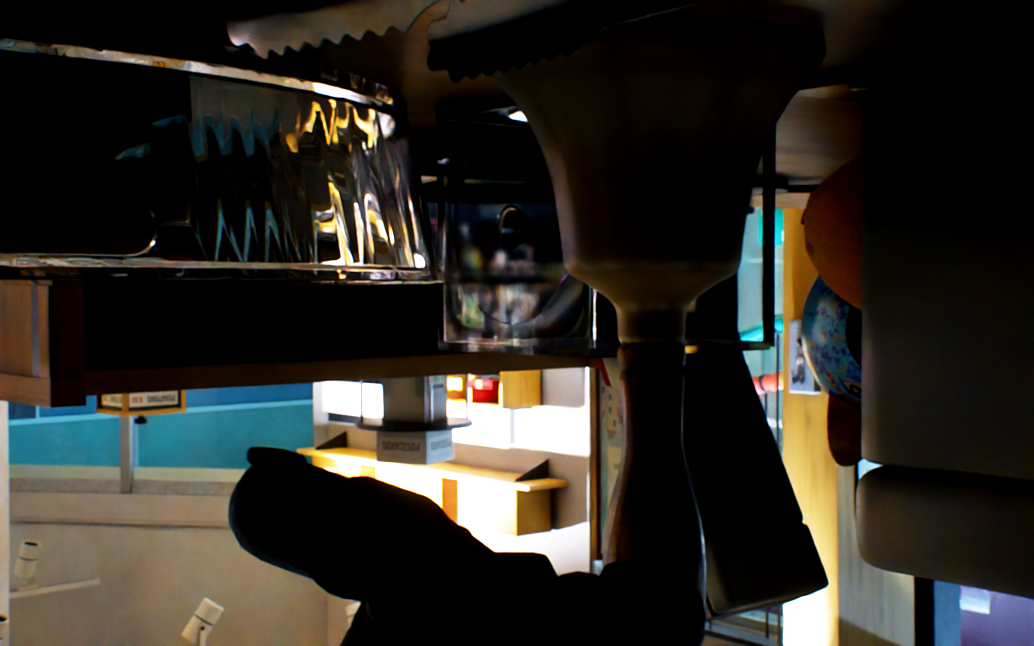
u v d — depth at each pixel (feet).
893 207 1.216
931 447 1.193
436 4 0.918
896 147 1.213
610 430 12.262
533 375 22.938
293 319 7.151
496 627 0.604
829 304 2.693
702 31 0.980
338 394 27.569
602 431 12.383
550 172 1.104
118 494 29.463
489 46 0.872
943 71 1.144
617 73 1.004
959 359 1.171
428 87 1.287
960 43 1.092
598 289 1.105
